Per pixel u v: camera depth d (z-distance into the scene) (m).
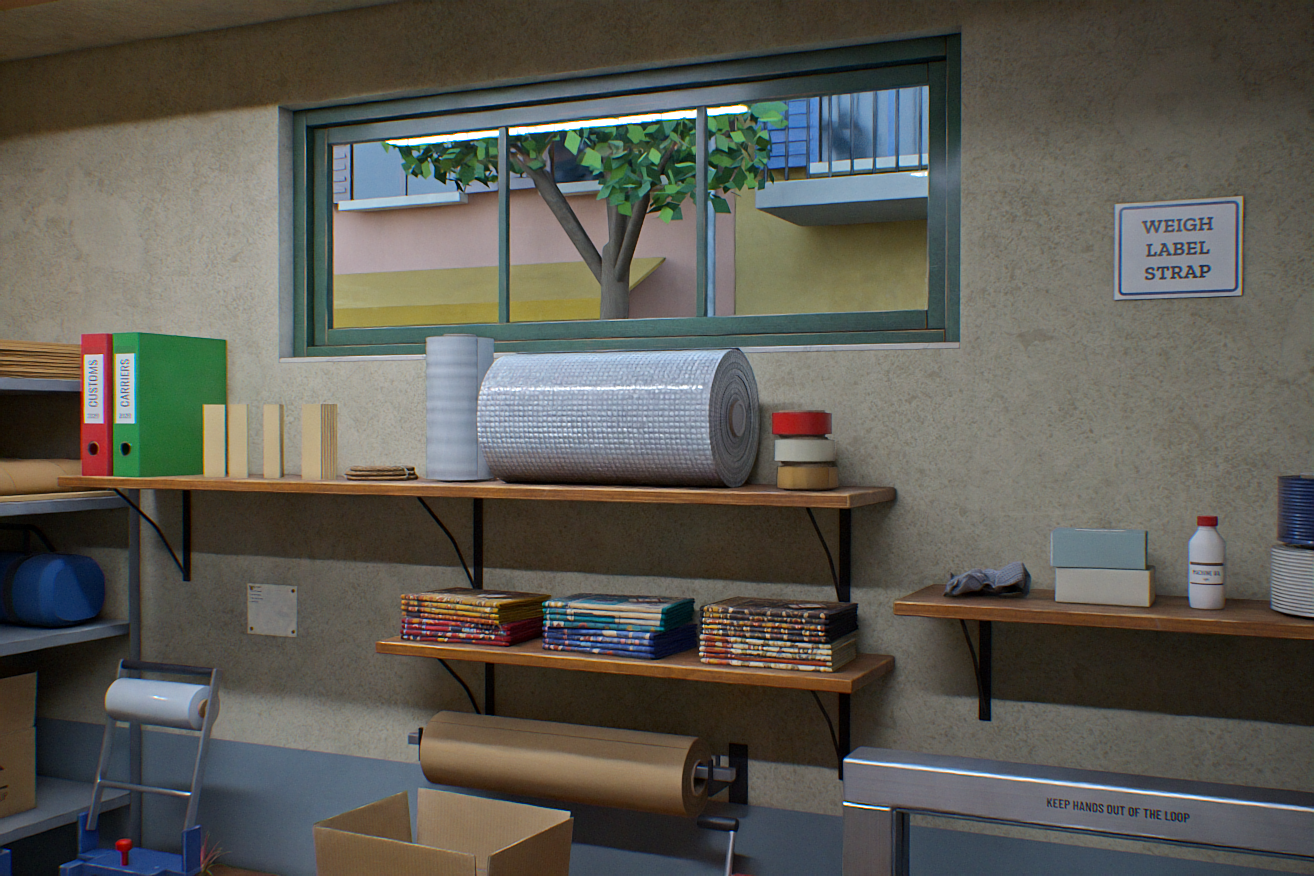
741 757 2.739
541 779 2.707
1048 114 2.483
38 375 3.181
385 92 3.081
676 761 2.597
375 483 2.743
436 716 2.862
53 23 3.234
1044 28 2.484
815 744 2.680
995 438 2.529
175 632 3.357
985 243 2.532
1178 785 1.973
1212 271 2.368
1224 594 2.224
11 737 3.176
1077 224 2.464
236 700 3.280
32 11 3.140
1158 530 2.413
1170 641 2.407
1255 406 2.346
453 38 3.005
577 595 2.755
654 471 2.552
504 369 2.680
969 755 2.556
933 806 2.079
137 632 3.390
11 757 3.175
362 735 3.128
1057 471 2.484
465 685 2.888
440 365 2.769
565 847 2.445
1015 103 2.507
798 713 2.694
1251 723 2.355
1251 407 2.349
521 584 2.950
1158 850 2.420
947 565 2.569
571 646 2.640
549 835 2.393
